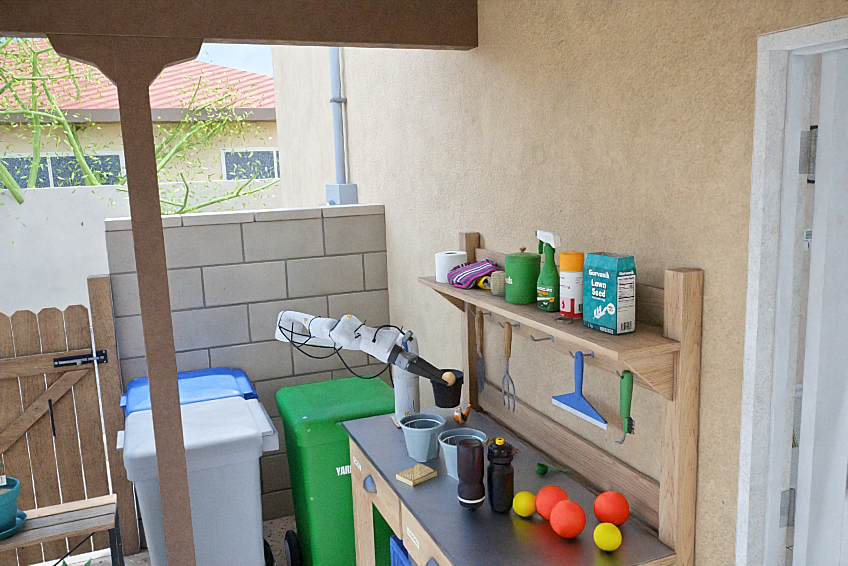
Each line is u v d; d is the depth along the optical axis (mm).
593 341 1616
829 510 1567
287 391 2980
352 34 2325
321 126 4716
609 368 1906
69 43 2021
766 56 1378
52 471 3196
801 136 1431
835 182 1425
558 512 1727
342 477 2757
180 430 2298
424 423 2322
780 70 1387
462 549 1714
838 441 1544
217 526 2561
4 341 3046
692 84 1568
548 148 2141
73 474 3231
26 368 3076
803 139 1435
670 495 1670
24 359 3068
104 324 3173
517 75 2271
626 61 1768
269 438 2606
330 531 2789
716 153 1522
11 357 3059
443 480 2089
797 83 1394
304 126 5188
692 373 1614
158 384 2251
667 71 1637
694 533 1703
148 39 2097
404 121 3260
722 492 1603
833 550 1592
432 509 1917
